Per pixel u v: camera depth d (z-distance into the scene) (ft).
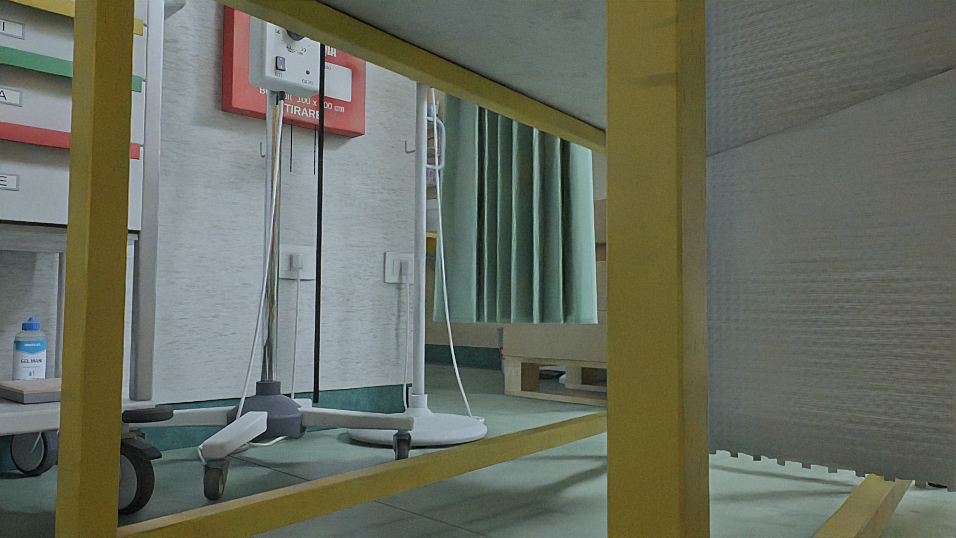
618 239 0.948
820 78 0.312
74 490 1.719
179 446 5.277
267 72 4.638
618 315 0.943
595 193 11.534
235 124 5.636
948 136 0.278
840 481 4.429
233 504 2.105
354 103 6.202
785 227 0.320
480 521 3.515
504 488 4.168
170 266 5.254
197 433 5.371
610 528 0.935
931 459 0.277
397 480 2.605
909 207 0.286
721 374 0.338
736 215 0.336
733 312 0.335
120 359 1.801
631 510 0.920
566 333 8.009
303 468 4.652
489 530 3.373
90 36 1.778
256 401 4.698
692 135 0.942
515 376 8.643
